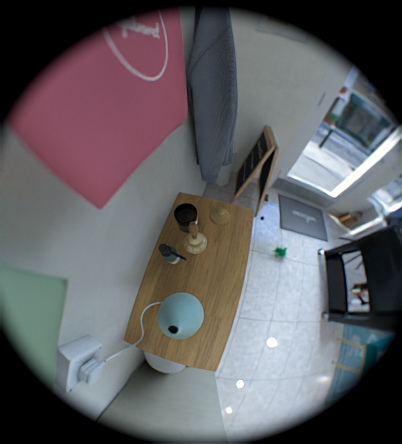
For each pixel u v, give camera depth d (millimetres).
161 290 368
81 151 63
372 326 262
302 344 644
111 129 79
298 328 723
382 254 347
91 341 133
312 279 915
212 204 512
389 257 294
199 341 296
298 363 558
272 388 472
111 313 229
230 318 330
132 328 303
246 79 501
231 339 736
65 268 116
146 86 81
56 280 66
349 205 1022
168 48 68
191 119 396
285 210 1250
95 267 178
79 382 67
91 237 163
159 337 297
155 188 337
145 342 285
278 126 744
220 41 118
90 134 63
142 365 428
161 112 128
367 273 432
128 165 118
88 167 75
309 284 897
